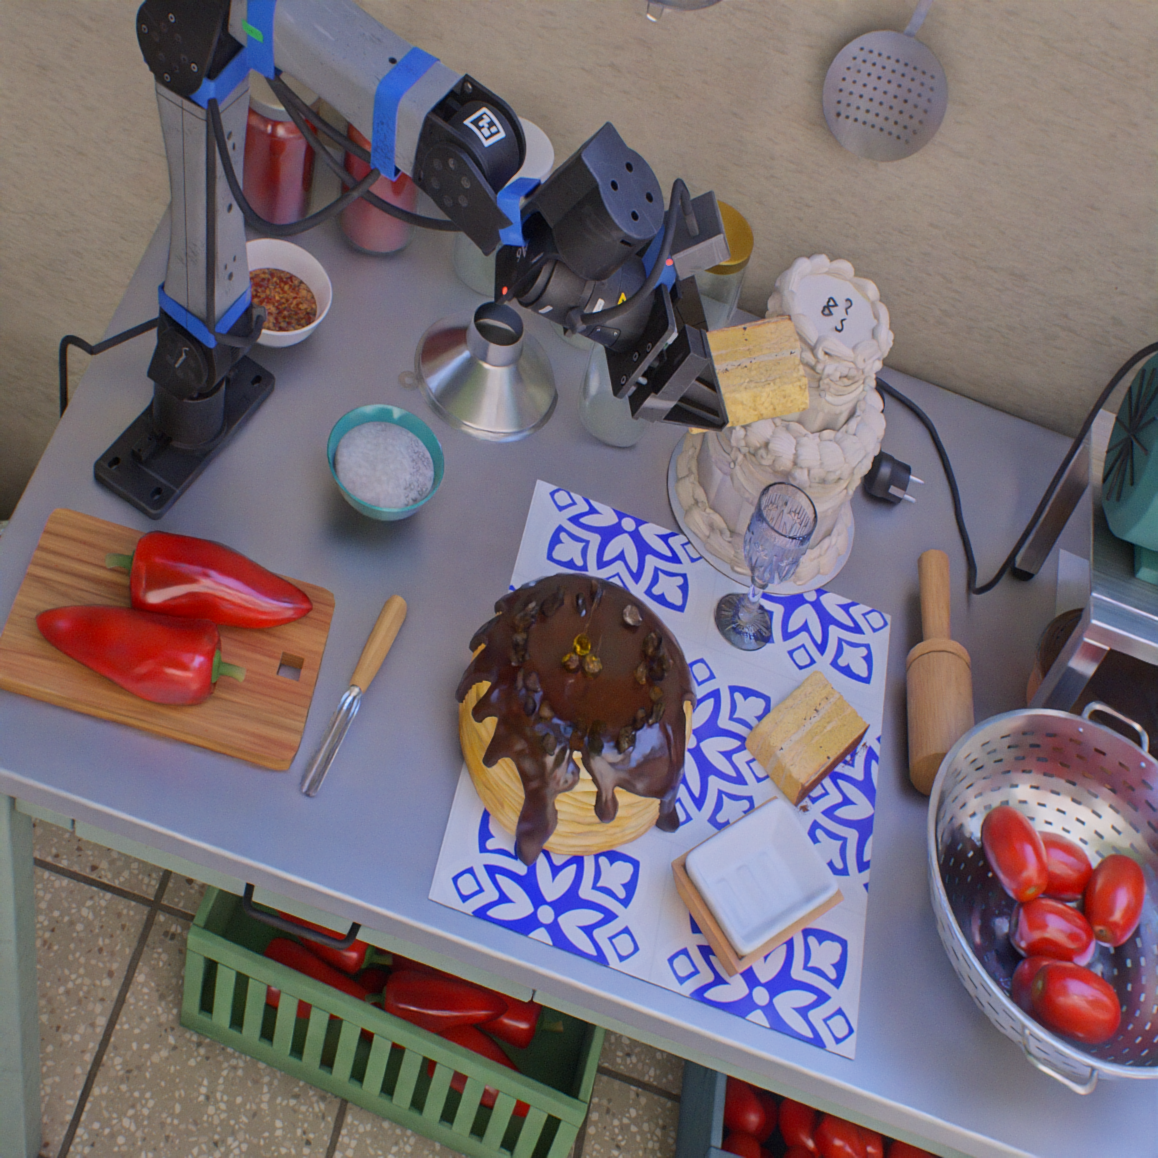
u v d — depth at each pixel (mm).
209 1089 2040
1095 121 1650
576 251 1179
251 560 1452
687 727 1445
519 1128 2098
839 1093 1382
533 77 1750
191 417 1523
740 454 1580
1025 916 1433
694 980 1391
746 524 1626
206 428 1541
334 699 1455
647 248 1278
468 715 1435
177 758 1388
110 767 1369
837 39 1651
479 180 1186
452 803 1427
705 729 1533
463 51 1748
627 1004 1368
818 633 1628
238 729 1398
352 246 1765
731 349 1353
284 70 1235
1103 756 1502
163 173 1933
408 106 1195
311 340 1678
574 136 1784
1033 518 1589
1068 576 1754
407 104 1195
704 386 1290
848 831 1510
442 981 2050
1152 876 1498
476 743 1419
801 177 1757
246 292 1459
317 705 1448
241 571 1434
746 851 1439
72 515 1475
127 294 1652
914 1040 1412
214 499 1542
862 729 1543
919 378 1888
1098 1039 1358
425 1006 2021
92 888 2143
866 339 1531
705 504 1647
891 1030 1412
